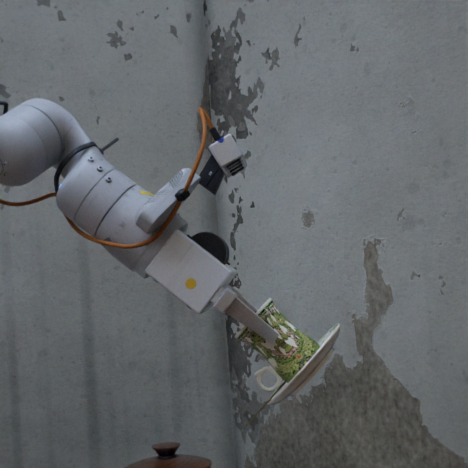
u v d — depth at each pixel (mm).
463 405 1084
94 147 890
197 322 1547
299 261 1373
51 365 1405
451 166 1086
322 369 1332
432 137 1112
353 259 1258
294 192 1377
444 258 1102
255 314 835
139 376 1482
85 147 882
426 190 1125
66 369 1418
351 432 1277
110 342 1460
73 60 1465
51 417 1399
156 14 1553
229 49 1530
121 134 1500
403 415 1179
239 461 1554
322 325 1327
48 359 1403
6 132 849
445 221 1098
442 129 1097
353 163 1249
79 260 1443
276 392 859
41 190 1419
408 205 1155
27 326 1390
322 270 1322
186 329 1535
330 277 1306
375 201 1211
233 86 1523
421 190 1133
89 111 1473
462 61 1063
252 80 1470
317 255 1332
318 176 1322
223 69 1550
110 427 1449
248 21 1474
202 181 874
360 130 1233
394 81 1169
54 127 886
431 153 1115
